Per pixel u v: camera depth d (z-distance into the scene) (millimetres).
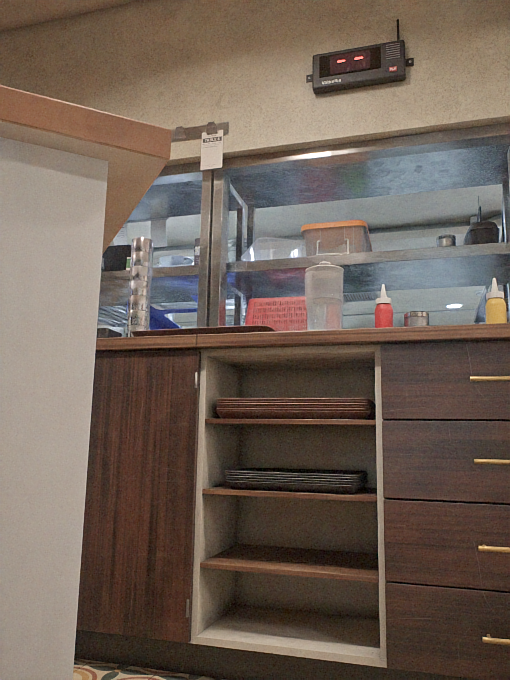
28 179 478
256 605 1690
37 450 450
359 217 4659
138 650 1504
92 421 1583
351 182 2260
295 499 1712
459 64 1814
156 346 1553
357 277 2127
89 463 1563
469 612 1243
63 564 445
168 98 2103
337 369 1745
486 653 1220
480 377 1286
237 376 1791
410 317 1610
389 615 1286
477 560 1256
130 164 516
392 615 1285
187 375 1527
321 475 1422
